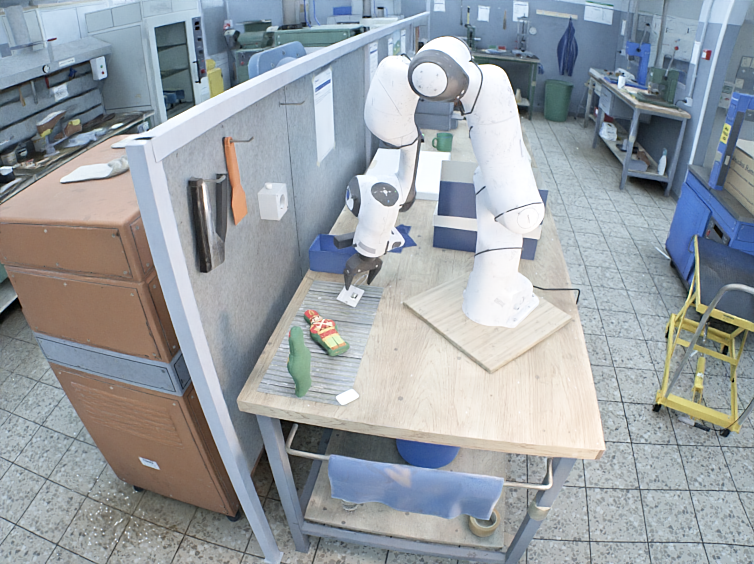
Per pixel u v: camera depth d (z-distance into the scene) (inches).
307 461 73.02
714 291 66.55
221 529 62.45
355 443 66.22
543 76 245.65
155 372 44.65
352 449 65.35
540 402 38.87
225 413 40.48
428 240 62.01
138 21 126.04
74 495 64.62
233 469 44.28
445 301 50.06
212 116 32.38
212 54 255.95
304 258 60.76
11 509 60.70
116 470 62.75
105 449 59.09
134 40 130.14
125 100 143.66
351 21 222.32
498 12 230.30
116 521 61.73
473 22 236.94
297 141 52.84
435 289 51.89
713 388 80.83
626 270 117.45
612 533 59.17
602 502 63.84
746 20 123.41
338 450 65.22
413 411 38.65
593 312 102.96
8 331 99.02
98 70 124.95
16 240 38.55
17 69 96.16
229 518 63.52
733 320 61.28
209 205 33.25
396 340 46.00
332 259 54.55
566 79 243.15
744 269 72.12
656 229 137.57
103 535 59.45
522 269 56.08
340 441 66.53
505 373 41.93
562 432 36.06
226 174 35.64
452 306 49.33
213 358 38.94
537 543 59.54
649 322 99.26
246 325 45.12
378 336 46.53
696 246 79.35
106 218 35.32
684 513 59.76
